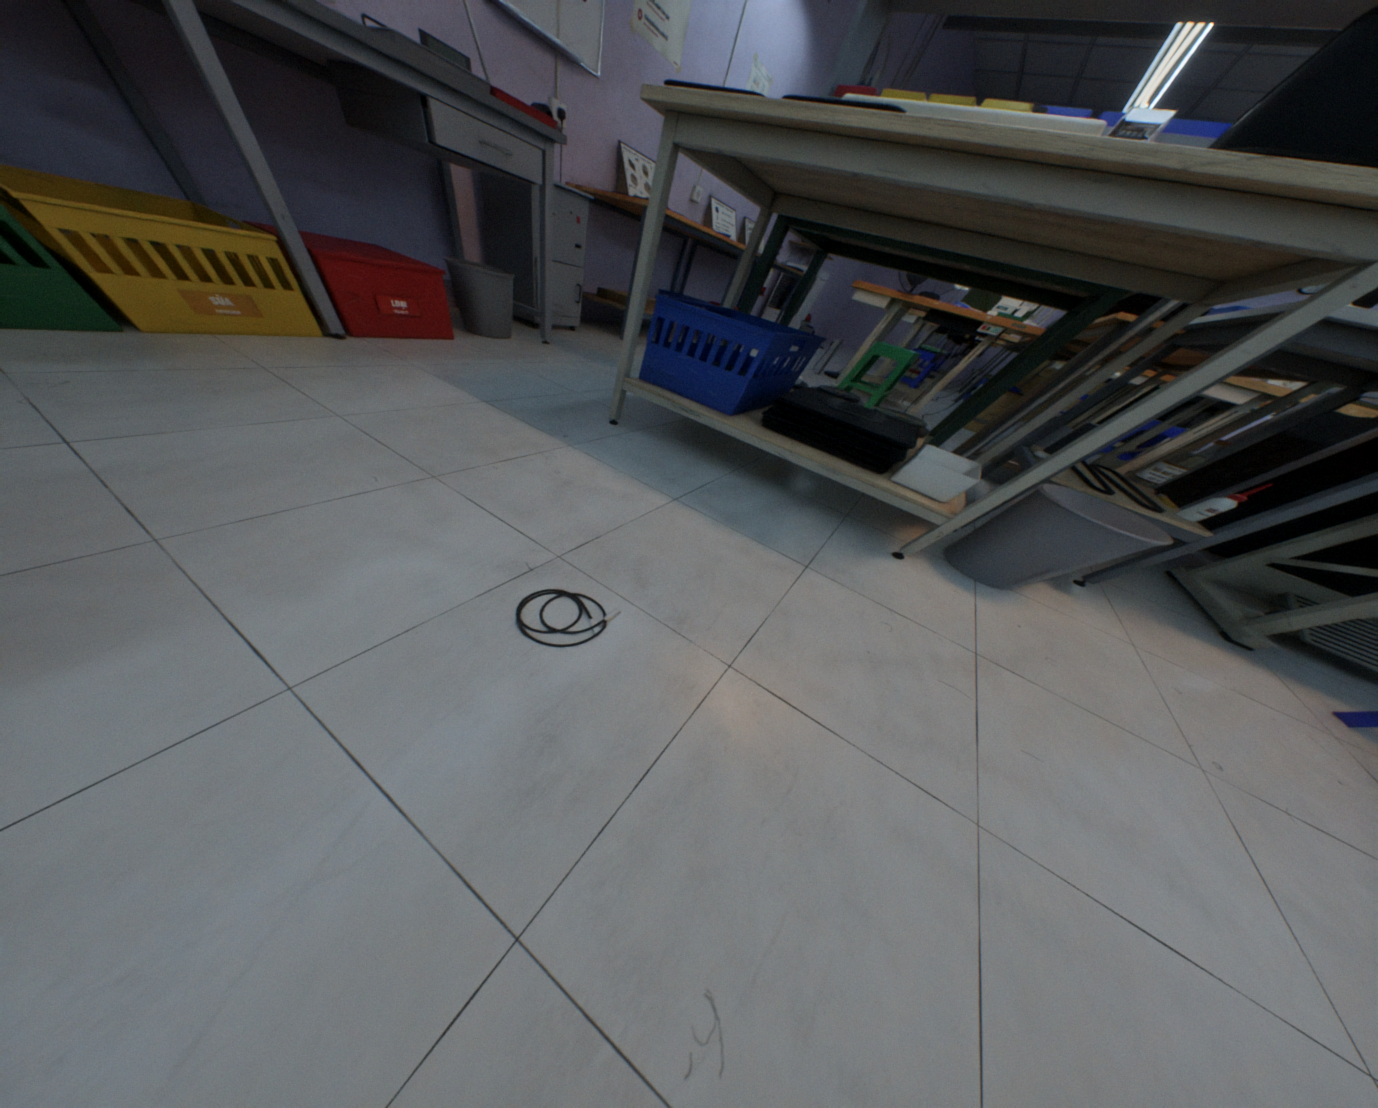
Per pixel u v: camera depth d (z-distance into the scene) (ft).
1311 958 1.352
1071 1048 1.027
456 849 1.059
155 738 1.099
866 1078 0.905
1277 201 1.293
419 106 3.306
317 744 1.177
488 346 5.134
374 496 2.162
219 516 1.793
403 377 3.620
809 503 3.473
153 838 0.946
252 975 0.823
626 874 1.101
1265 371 3.823
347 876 0.971
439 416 3.145
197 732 1.133
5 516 1.542
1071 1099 0.954
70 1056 0.709
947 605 2.643
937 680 2.031
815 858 1.243
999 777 1.645
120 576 1.454
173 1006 0.773
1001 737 1.823
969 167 1.609
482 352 4.852
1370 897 1.599
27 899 0.834
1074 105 12.998
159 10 3.069
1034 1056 0.999
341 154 4.428
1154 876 1.456
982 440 3.658
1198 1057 1.072
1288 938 1.388
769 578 2.412
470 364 4.371
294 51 3.566
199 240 2.971
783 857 1.225
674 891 1.096
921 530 3.574
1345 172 1.159
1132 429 2.591
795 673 1.844
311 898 0.928
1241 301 13.973
